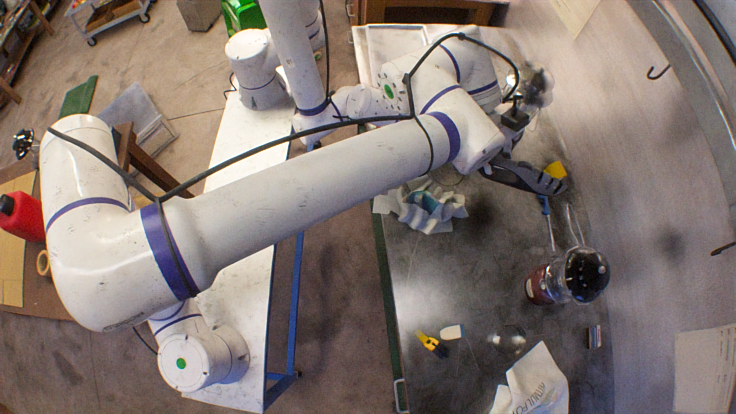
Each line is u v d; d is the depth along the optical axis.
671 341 0.594
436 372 0.859
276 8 0.628
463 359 0.871
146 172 1.344
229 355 0.847
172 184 1.556
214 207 0.320
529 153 1.086
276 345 1.696
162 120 1.870
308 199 0.366
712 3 0.054
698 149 0.500
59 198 0.250
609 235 0.910
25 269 0.897
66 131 0.281
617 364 0.830
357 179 0.398
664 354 0.614
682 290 0.577
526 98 0.805
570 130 1.061
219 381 0.859
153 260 0.270
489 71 0.575
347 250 1.875
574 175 1.067
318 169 0.377
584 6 0.796
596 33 0.790
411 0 1.298
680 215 0.591
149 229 0.276
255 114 1.241
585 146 0.990
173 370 0.685
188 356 0.700
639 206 0.758
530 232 0.994
